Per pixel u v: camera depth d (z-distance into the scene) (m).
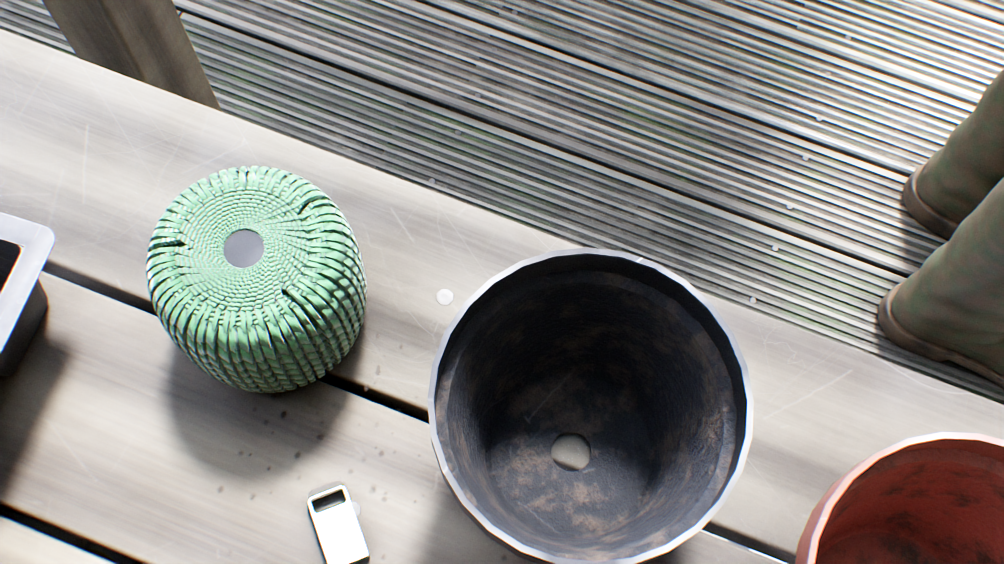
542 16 1.438
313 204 0.402
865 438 0.452
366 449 0.444
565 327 0.424
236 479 0.439
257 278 0.391
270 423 0.446
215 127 0.488
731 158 1.382
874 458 0.361
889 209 1.368
